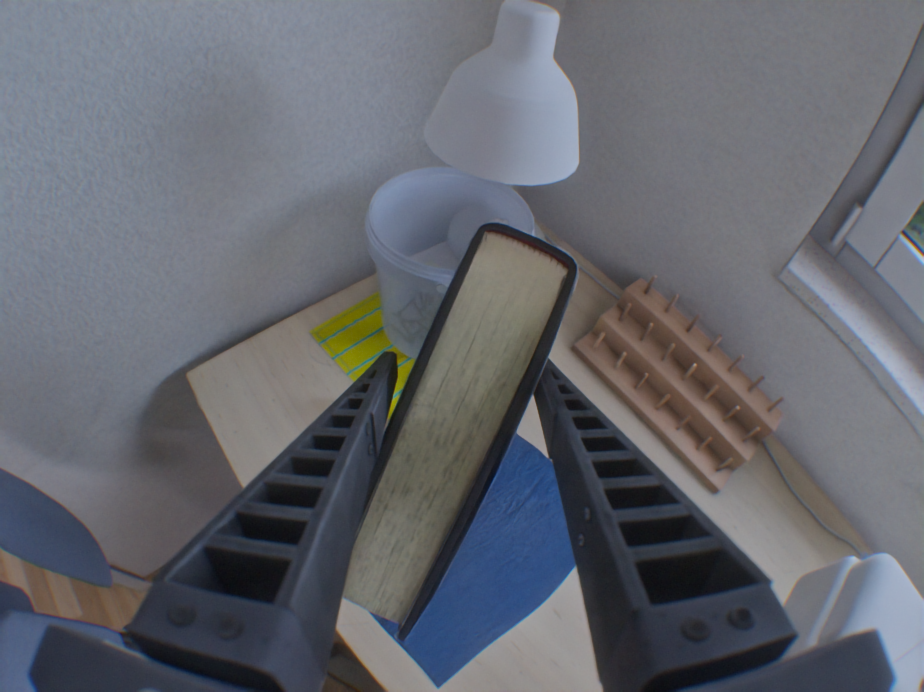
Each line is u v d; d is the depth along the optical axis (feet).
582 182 2.483
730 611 0.179
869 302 1.642
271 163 1.615
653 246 2.315
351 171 1.926
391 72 1.665
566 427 0.379
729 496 1.820
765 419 1.772
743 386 1.867
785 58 1.270
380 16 1.428
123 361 1.684
